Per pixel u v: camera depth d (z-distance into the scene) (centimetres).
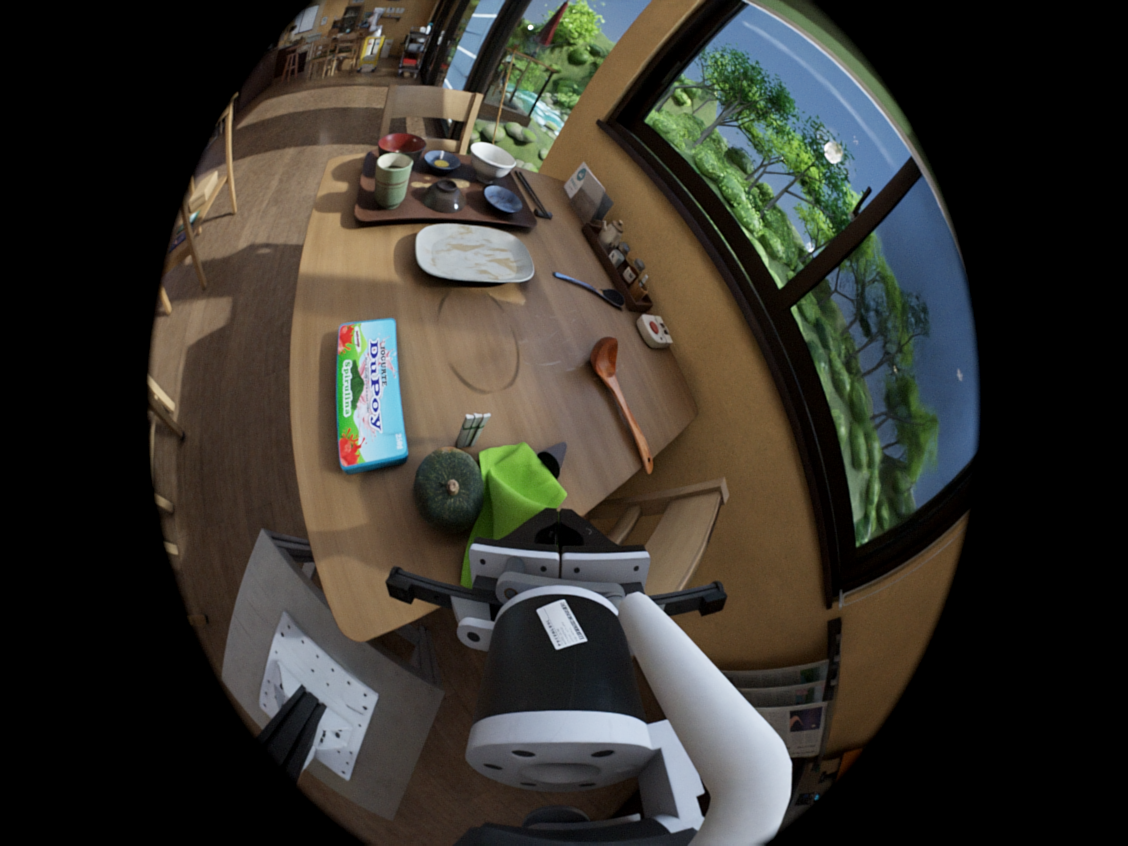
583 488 35.4
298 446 17.3
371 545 19.2
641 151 61.0
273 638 14.2
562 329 45.2
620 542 49.5
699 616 73.4
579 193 66.3
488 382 33.7
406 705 25.3
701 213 54.5
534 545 11.8
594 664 5.6
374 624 16.1
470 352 33.8
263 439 49.9
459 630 8.4
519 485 29.7
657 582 30.7
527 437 33.8
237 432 41.1
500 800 38.9
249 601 13.2
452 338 33.0
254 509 39.8
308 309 21.7
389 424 23.1
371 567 18.3
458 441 27.6
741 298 49.8
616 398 44.1
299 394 18.8
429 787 30.8
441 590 10.1
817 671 29.2
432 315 32.5
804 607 42.1
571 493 34.1
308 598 23.5
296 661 15.4
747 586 58.5
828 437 40.2
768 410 50.9
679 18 29.3
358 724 17.1
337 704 16.6
